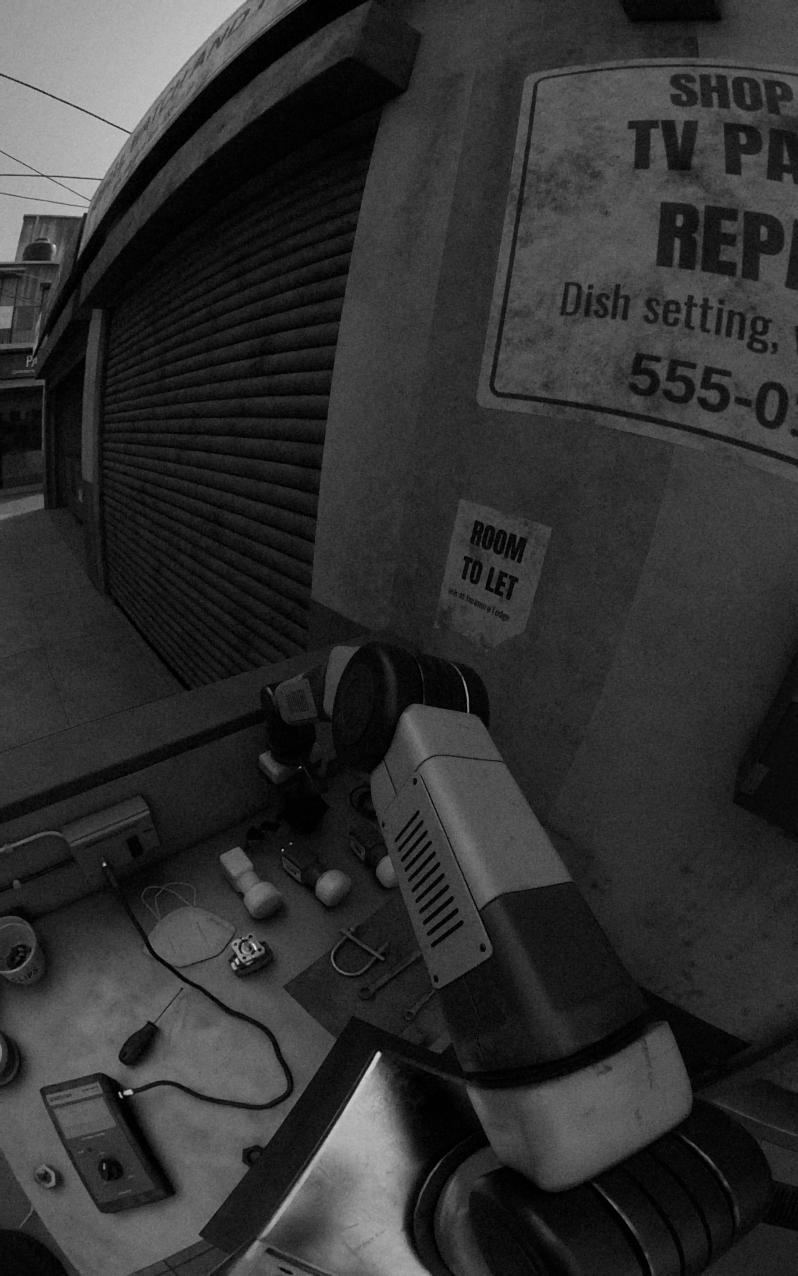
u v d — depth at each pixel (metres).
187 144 0.883
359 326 0.891
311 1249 0.110
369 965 0.565
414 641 1.032
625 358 0.568
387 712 0.293
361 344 0.903
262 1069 0.399
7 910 0.442
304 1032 0.461
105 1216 0.144
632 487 0.631
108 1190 0.169
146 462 2.208
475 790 0.251
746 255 0.373
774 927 0.580
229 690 0.758
